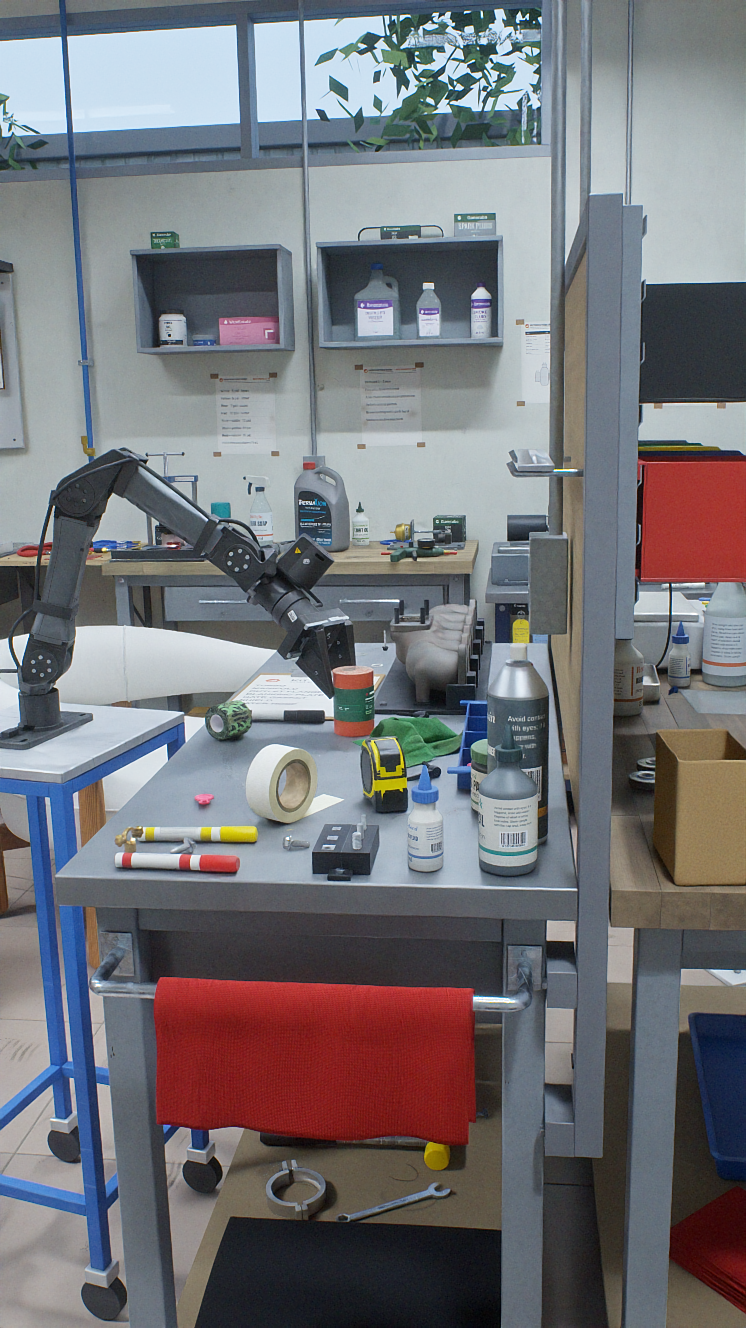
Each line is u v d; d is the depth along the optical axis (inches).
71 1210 70.19
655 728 68.33
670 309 45.74
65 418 171.62
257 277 163.99
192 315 166.10
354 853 47.55
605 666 43.90
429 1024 44.87
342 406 166.69
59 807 64.31
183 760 64.01
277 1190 70.91
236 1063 46.28
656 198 156.24
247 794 53.21
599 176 156.49
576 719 52.86
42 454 173.13
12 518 175.68
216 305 165.43
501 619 147.33
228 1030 45.96
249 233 163.22
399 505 168.67
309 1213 68.59
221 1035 46.01
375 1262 62.50
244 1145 75.39
